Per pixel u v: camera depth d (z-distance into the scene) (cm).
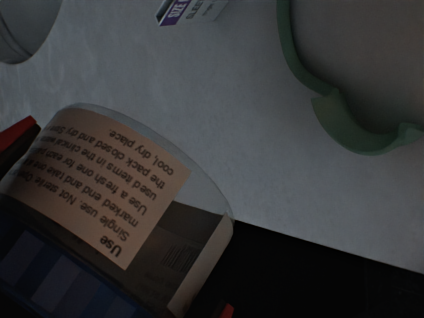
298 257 121.3
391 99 19.0
